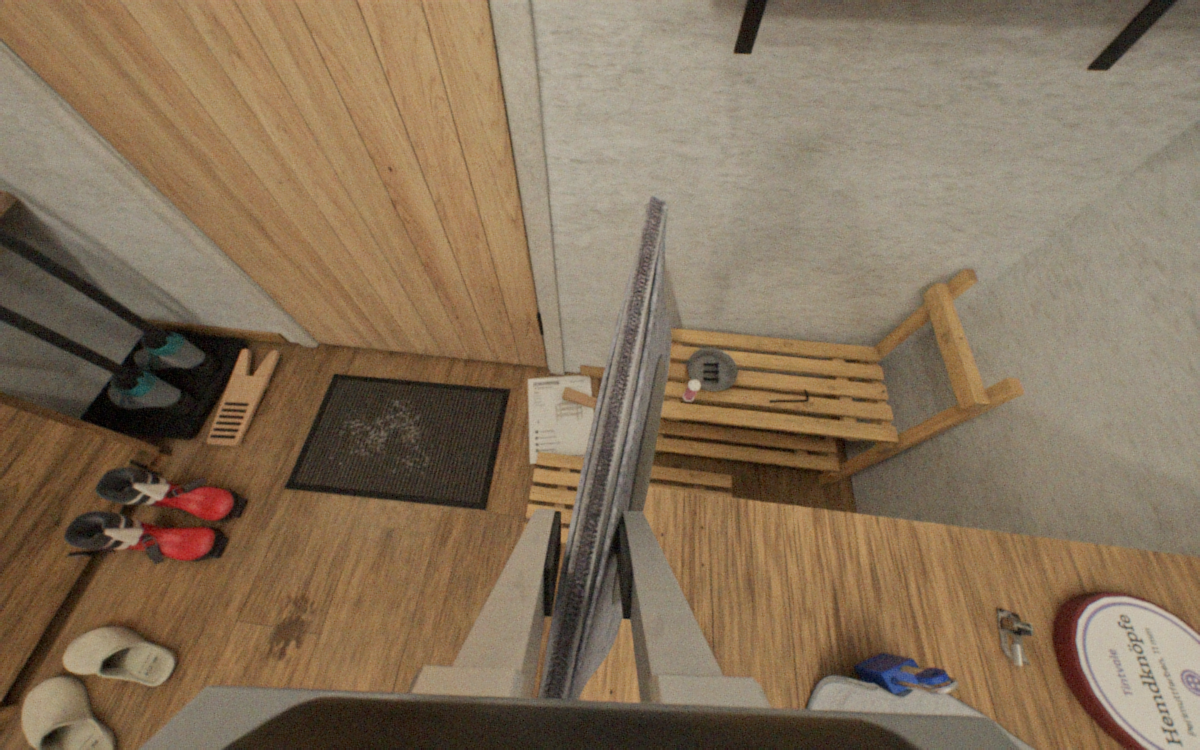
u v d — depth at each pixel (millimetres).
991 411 758
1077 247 645
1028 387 696
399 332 1255
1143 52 473
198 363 1286
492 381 1319
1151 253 554
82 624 1021
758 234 764
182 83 656
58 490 965
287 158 755
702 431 1107
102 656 924
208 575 1068
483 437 1225
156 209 897
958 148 588
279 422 1265
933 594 351
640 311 121
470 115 641
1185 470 499
